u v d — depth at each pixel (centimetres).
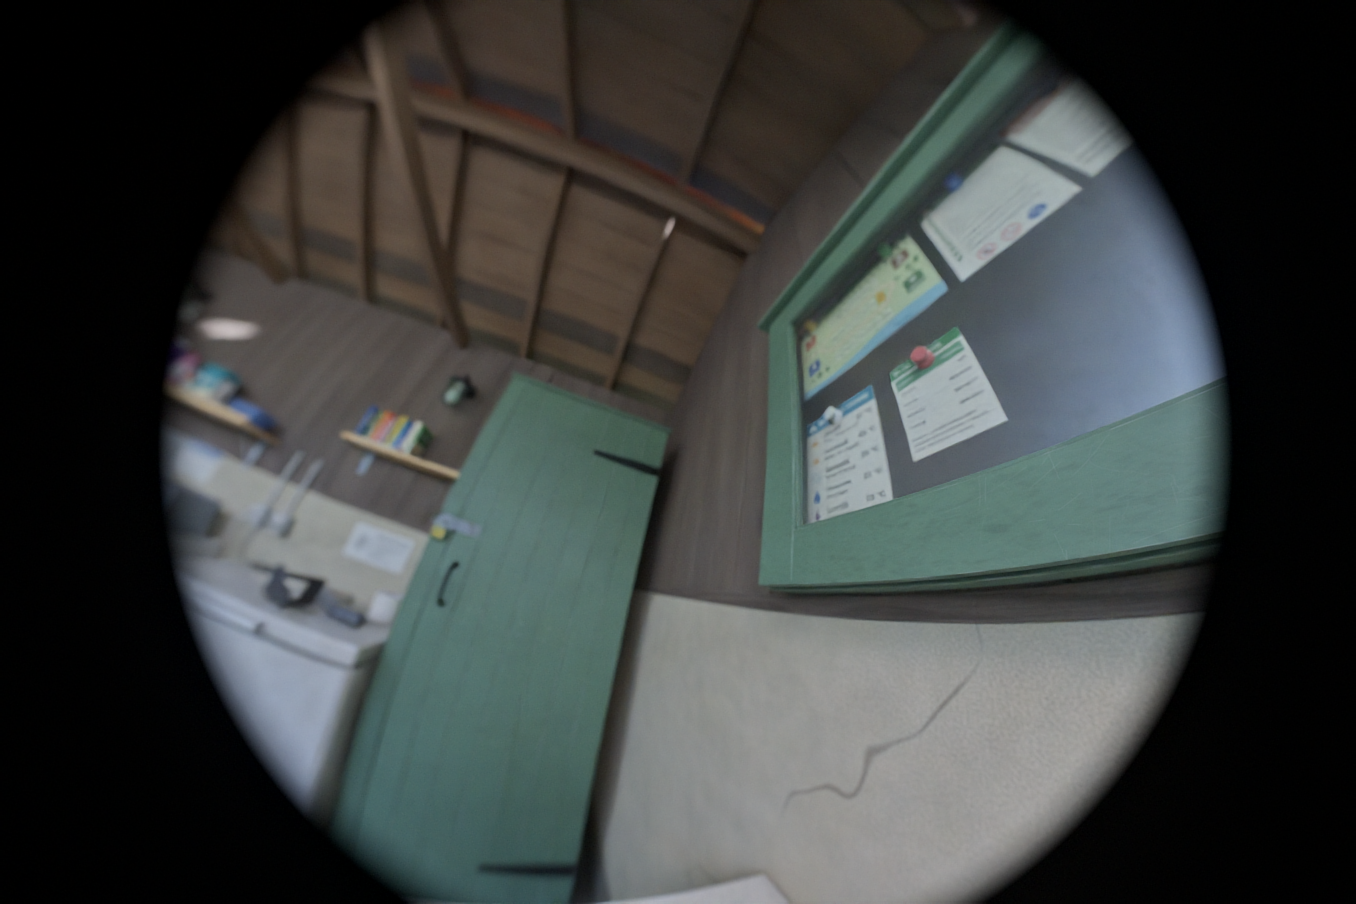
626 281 162.7
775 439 51.1
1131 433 10.9
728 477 82.1
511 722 70.0
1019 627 17.5
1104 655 11.9
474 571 83.1
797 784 28.5
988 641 19.2
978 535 18.1
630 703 92.6
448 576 76.3
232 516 77.2
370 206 117.4
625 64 78.7
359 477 110.7
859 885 16.9
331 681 48.6
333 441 109.4
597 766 102.1
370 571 99.8
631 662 107.4
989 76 22.4
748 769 36.3
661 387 205.0
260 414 85.8
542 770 67.3
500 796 59.6
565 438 114.0
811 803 25.7
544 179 126.9
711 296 170.8
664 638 85.3
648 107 94.9
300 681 44.9
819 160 98.0
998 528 17.0
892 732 22.7
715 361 139.3
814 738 29.9
